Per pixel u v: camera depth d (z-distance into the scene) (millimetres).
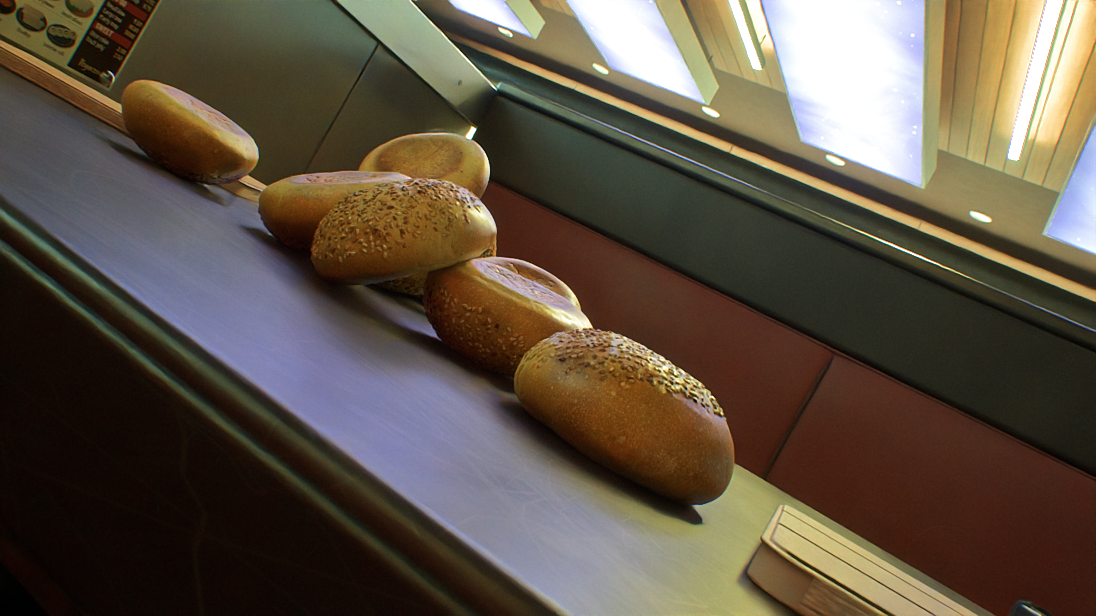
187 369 132
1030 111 4301
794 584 192
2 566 1075
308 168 1185
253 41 1025
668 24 5349
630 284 1210
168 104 438
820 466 1059
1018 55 4193
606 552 148
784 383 1099
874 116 5025
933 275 1094
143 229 216
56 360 141
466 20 8852
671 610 133
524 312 327
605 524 171
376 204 323
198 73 986
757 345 1125
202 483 124
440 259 325
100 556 128
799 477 1066
